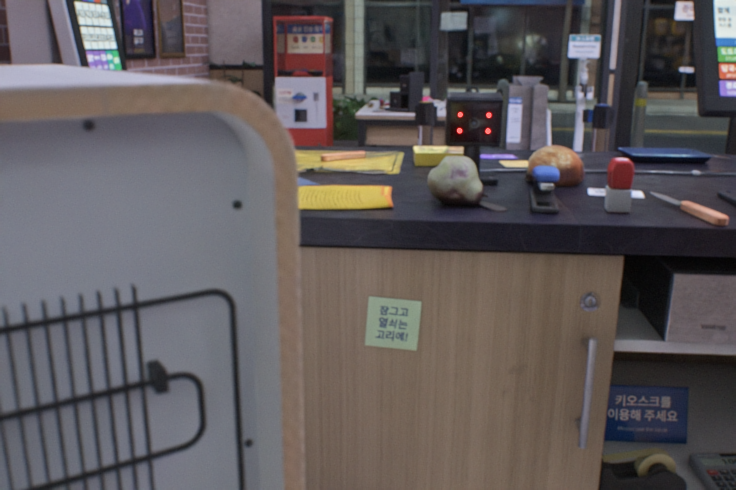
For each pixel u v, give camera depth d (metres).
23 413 0.433
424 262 0.999
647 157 1.461
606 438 1.355
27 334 0.423
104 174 0.447
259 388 0.541
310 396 1.070
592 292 0.989
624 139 5.147
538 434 1.055
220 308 0.513
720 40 0.991
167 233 0.478
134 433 0.498
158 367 0.482
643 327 1.084
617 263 0.977
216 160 0.486
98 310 0.446
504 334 1.018
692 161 1.465
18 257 0.430
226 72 5.220
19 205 0.423
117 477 0.483
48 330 0.429
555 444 1.057
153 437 0.507
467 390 1.046
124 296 0.472
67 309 0.453
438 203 1.066
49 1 2.466
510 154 1.564
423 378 1.047
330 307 1.029
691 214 1.008
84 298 0.457
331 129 5.174
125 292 0.472
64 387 0.463
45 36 2.529
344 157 1.466
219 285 0.508
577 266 0.983
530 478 1.076
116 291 0.454
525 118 4.925
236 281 0.515
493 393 1.044
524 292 0.999
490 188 1.183
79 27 2.536
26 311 0.420
